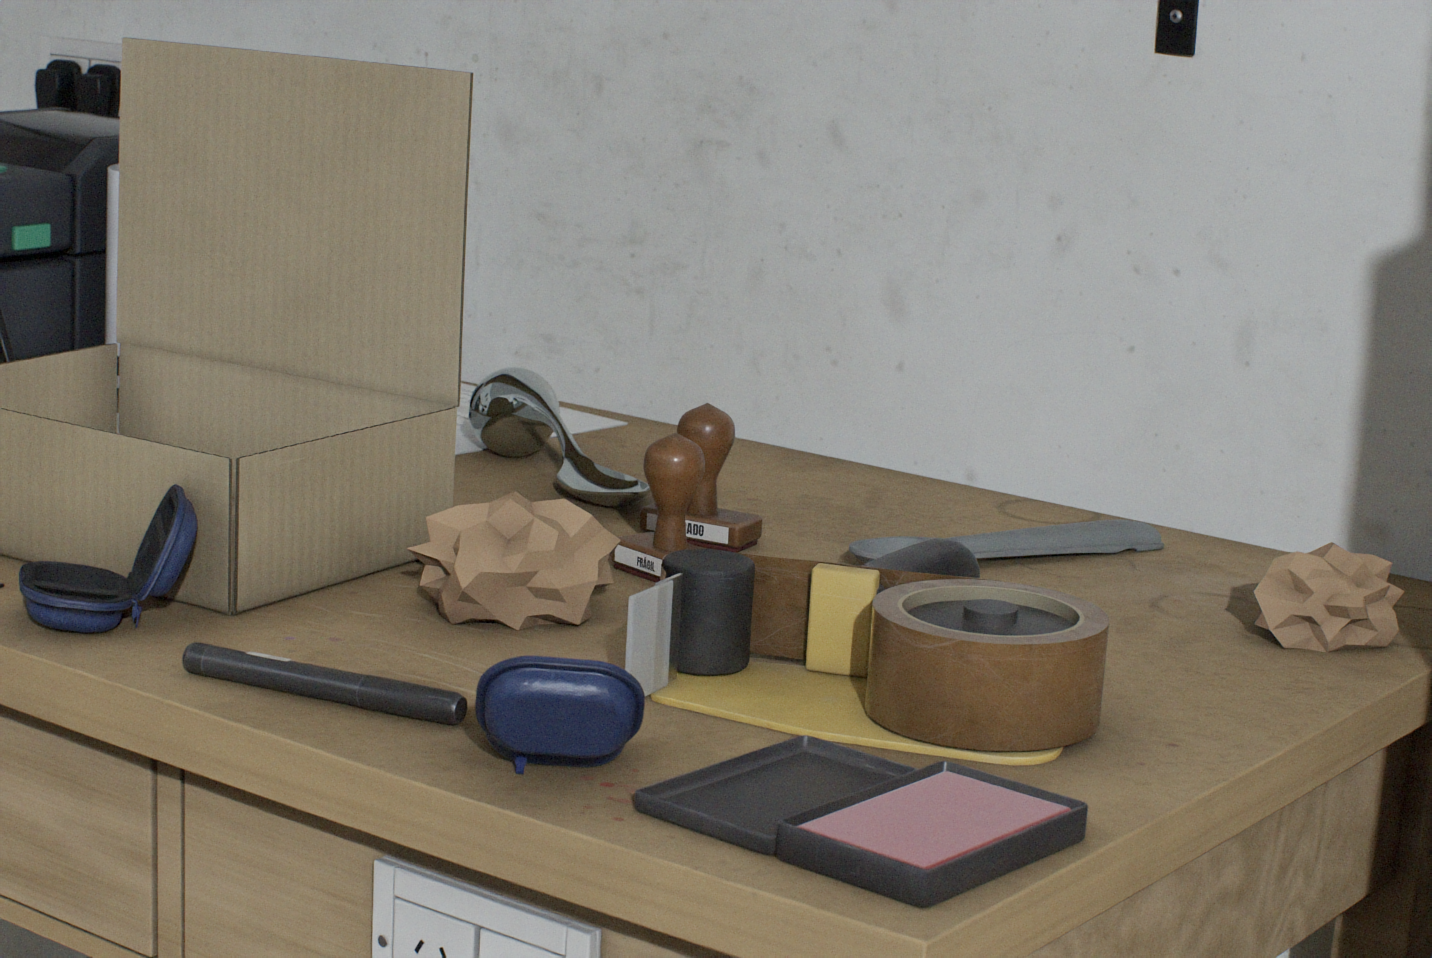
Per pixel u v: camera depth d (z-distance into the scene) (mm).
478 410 1696
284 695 1232
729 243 1802
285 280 1518
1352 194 1542
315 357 1516
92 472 1378
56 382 1557
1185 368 1621
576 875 1088
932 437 1733
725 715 1234
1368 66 1523
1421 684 1360
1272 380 1589
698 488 1528
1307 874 1391
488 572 1332
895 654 1206
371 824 1151
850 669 1292
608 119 1844
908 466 1747
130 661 1267
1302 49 1546
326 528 1393
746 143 1782
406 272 1472
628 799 1126
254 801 1243
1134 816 1136
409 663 1290
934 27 1686
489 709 1115
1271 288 1581
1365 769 1430
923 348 1727
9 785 1345
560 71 1862
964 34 1674
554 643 1334
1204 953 1302
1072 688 1198
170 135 1547
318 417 1522
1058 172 1651
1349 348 1557
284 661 1233
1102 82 1624
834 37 1730
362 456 1408
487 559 1338
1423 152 1512
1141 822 1129
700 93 1797
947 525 1606
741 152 1785
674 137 1814
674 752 1187
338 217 1491
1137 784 1175
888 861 1031
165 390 1580
